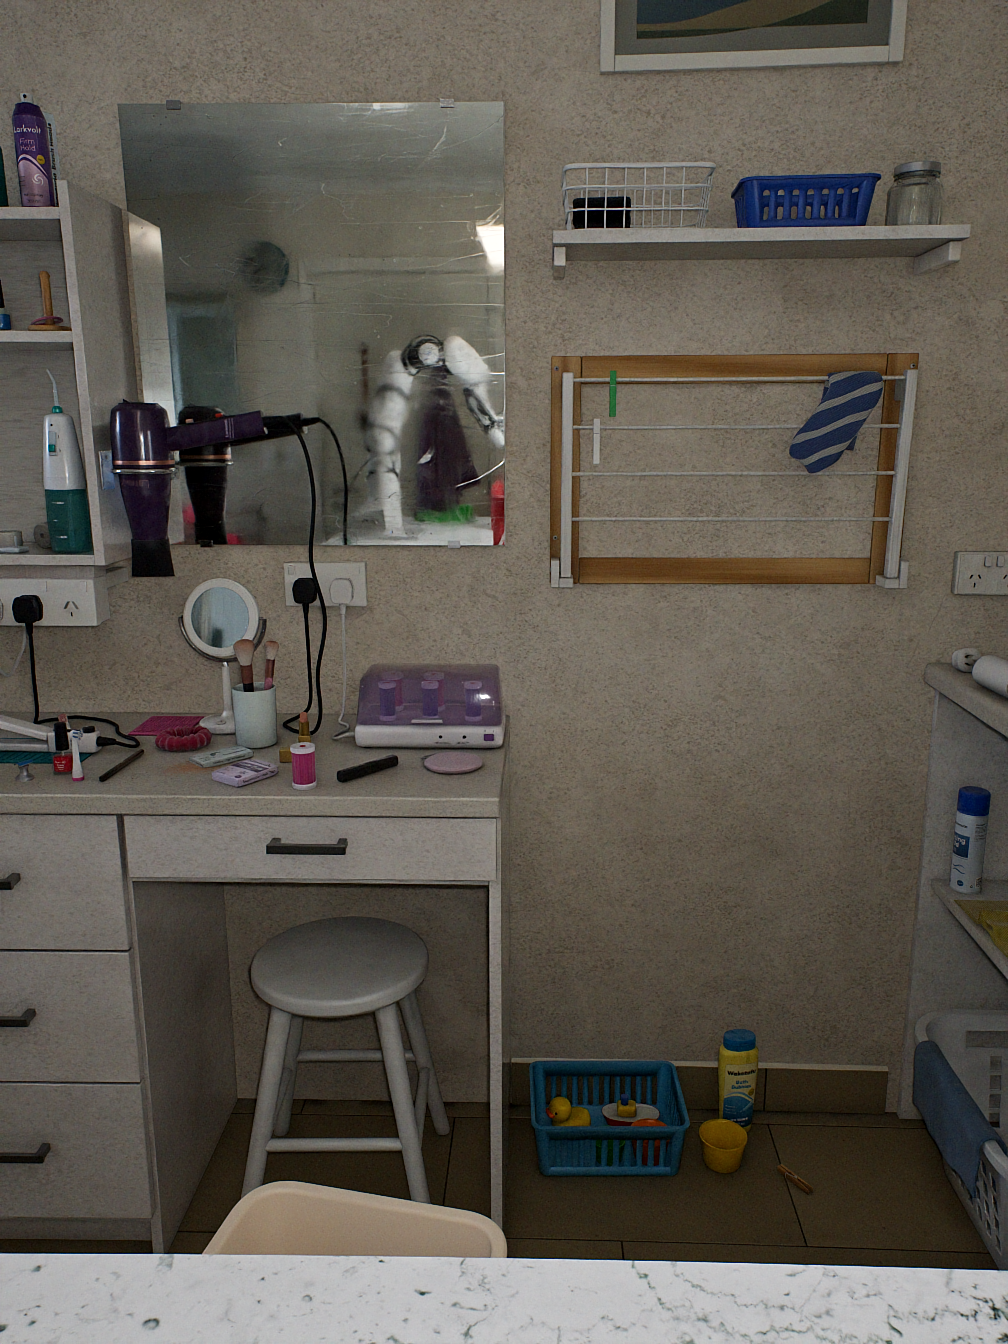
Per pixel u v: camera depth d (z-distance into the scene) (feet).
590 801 6.300
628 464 5.829
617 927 6.487
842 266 5.555
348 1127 6.571
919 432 5.737
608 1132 6.028
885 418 5.688
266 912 6.544
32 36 5.436
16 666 5.894
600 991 6.592
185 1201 5.866
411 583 6.028
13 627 6.170
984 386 5.671
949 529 5.853
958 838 6.039
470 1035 6.696
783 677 6.082
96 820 4.914
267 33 5.392
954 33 5.289
